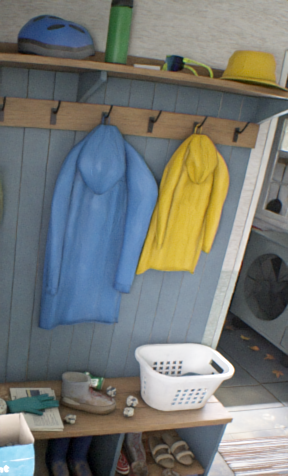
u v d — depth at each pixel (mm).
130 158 1690
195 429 2303
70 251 1844
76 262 1863
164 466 2203
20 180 1760
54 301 1942
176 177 1684
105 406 1987
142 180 1693
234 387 3124
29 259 1919
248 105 1745
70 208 1739
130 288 1918
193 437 2321
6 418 853
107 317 2032
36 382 2205
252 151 1859
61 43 1344
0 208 1660
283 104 1606
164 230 1820
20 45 1388
